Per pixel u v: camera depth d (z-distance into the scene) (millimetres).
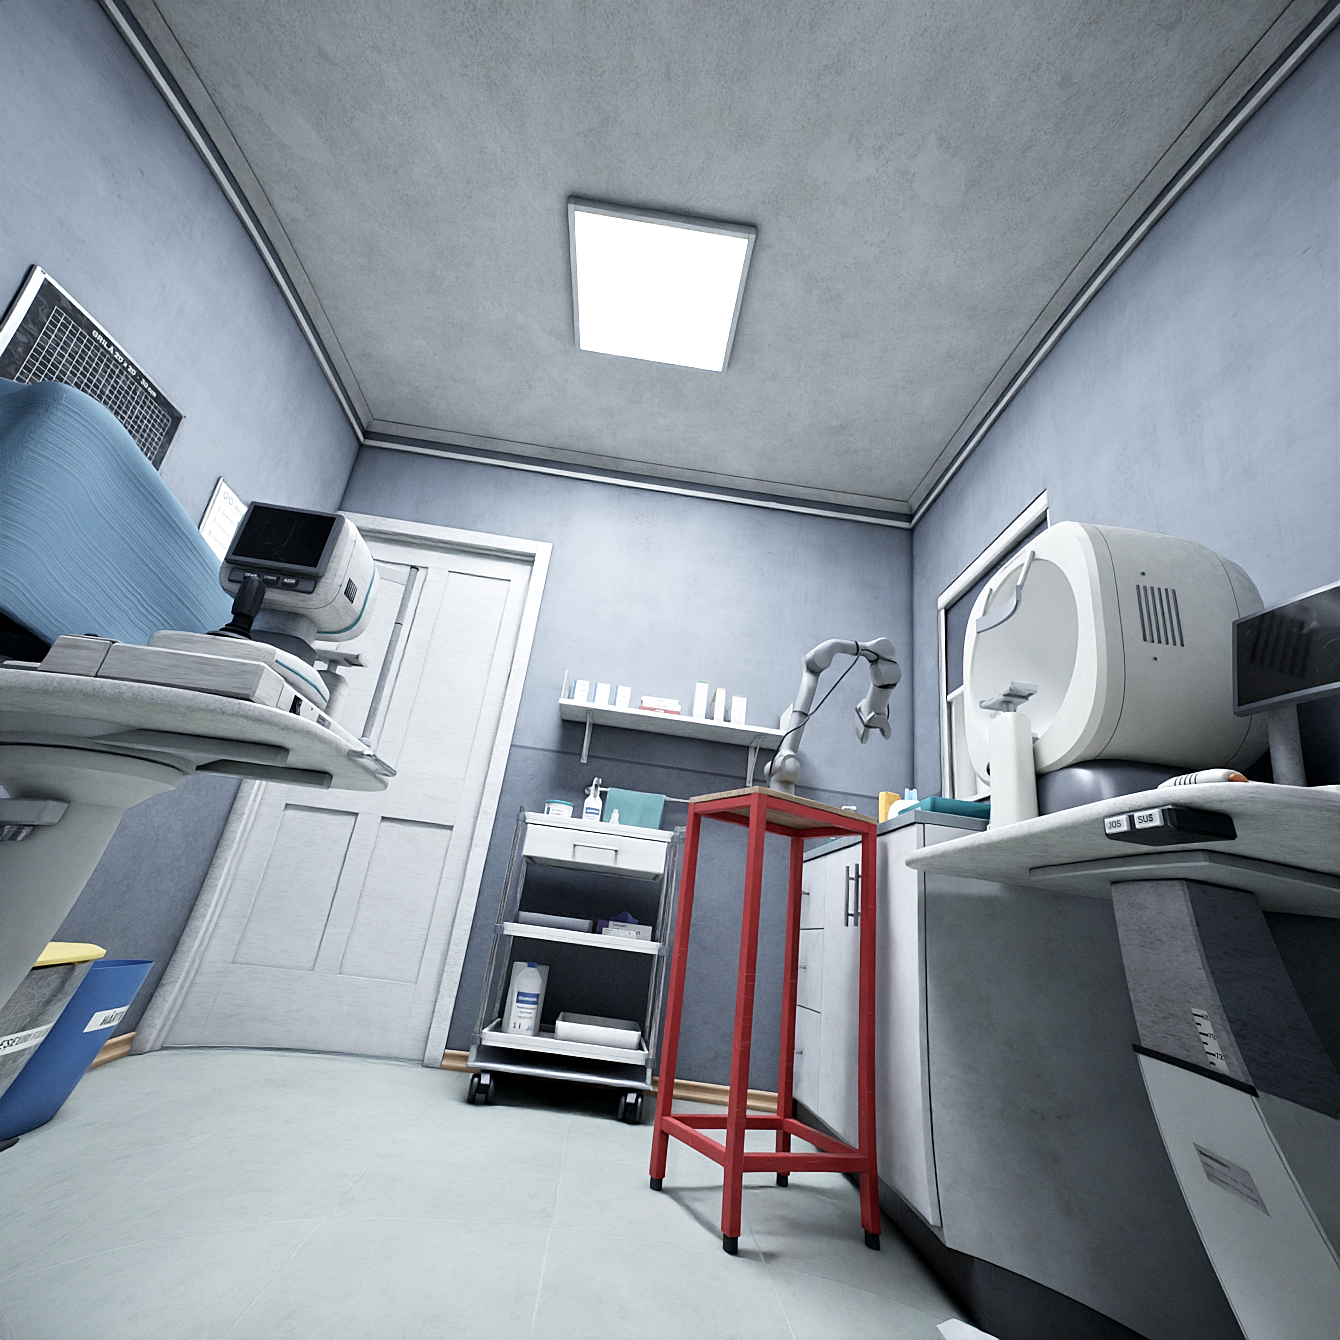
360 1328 1075
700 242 2285
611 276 2444
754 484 3444
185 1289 1195
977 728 1598
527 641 3068
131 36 2061
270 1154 1602
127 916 2298
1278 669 1112
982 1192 1410
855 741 3027
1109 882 1238
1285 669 1102
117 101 2015
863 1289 1360
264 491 2639
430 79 2031
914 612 3251
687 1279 1248
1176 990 1083
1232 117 1934
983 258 2261
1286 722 1130
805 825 1988
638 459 3400
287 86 2139
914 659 3168
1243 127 1890
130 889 2281
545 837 2360
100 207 1935
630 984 2623
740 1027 1486
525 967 2395
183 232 2157
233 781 2714
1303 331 1550
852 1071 1833
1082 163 2034
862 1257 1473
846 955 1997
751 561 3308
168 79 2162
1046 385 2380
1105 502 1968
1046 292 2348
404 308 2739
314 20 2005
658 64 1909
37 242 1801
